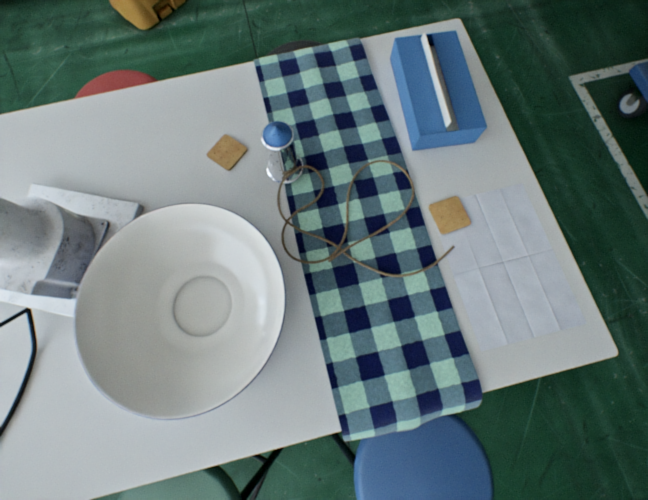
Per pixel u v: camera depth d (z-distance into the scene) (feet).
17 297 1.705
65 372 1.651
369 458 2.354
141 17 5.164
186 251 1.706
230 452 1.540
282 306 1.421
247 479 3.593
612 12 5.316
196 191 1.915
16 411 1.605
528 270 1.753
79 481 1.518
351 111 2.034
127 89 2.124
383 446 2.372
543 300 1.708
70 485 1.514
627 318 3.994
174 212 1.585
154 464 1.532
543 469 3.572
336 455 3.642
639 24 5.239
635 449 3.609
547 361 1.627
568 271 1.749
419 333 1.661
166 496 2.309
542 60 5.077
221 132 2.023
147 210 1.887
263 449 1.541
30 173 1.967
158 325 1.641
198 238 1.692
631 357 3.871
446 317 1.681
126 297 1.608
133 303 1.619
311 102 2.056
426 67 1.933
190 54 5.225
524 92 4.920
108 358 1.461
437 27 2.222
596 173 4.534
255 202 1.890
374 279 1.733
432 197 1.880
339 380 1.605
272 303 1.556
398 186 1.887
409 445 2.370
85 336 1.428
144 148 2.001
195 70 5.137
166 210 1.563
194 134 2.022
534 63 5.064
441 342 1.645
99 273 1.519
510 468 3.579
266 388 1.614
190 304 1.709
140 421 1.583
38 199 1.589
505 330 1.670
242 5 5.492
